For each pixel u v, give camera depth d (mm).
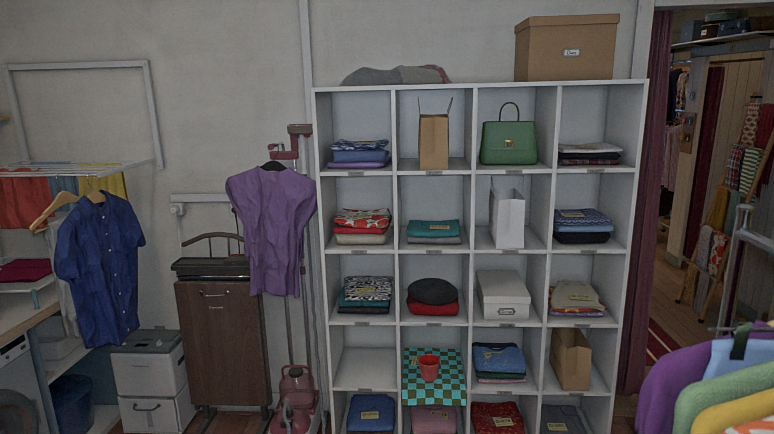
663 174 5020
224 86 2401
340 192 2462
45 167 2317
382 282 2442
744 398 668
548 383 2315
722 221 3743
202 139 2478
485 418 2517
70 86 2455
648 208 2579
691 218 4687
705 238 3860
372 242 2179
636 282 2736
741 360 752
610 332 2234
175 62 2388
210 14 2318
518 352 2410
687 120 4591
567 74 1928
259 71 2371
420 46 2289
